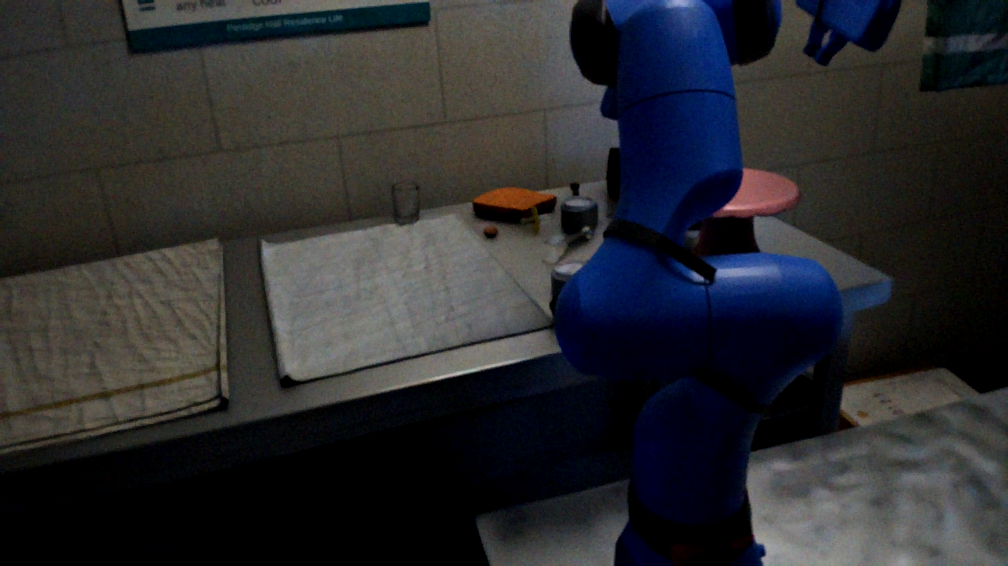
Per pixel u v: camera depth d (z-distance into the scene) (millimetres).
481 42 1460
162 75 1312
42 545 1550
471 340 1025
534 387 1053
